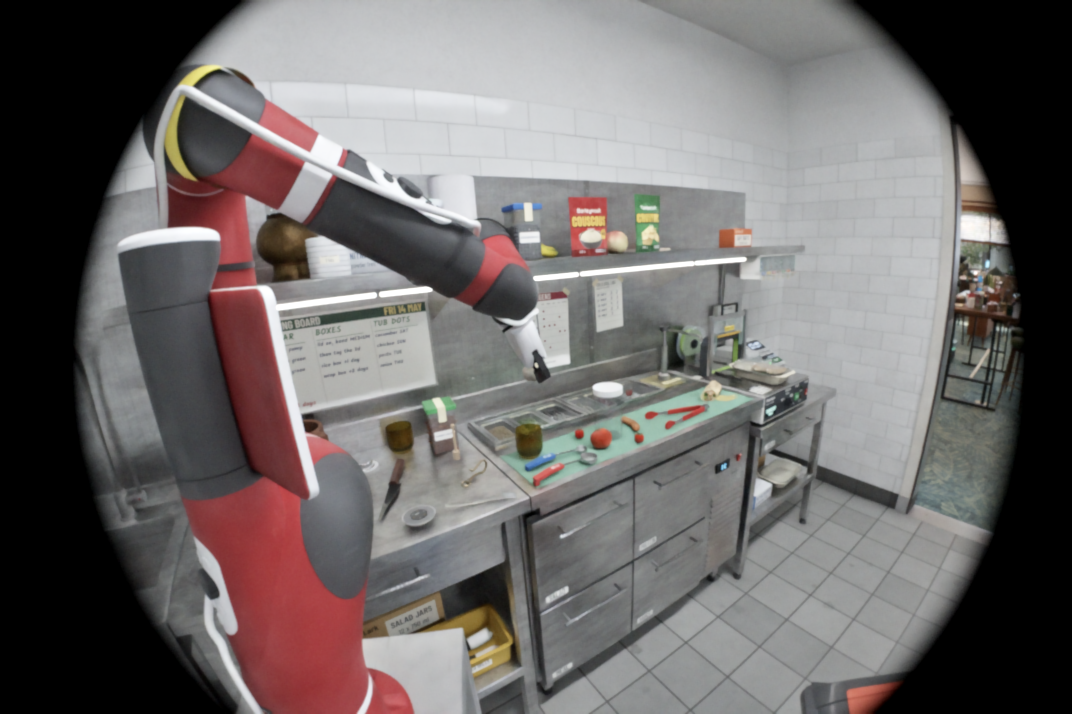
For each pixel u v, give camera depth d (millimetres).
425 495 1022
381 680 528
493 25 1248
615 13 1481
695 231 1941
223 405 311
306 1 952
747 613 1609
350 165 378
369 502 428
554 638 1189
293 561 358
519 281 544
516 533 1030
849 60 1848
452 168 1283
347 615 379
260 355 268
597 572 1230
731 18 1639
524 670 1149
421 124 1203
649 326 1893
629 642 1537
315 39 995
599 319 1719
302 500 383
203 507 310
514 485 1045
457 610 1364
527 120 1384
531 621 1178
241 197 465
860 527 2023
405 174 1205
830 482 2439
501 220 1402
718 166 1957
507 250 599
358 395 1247
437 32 1163
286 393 275
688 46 1713
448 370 1403
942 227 1697
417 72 1162
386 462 1202
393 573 865
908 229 1844
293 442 282
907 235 1854
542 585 1115
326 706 367
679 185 1835
